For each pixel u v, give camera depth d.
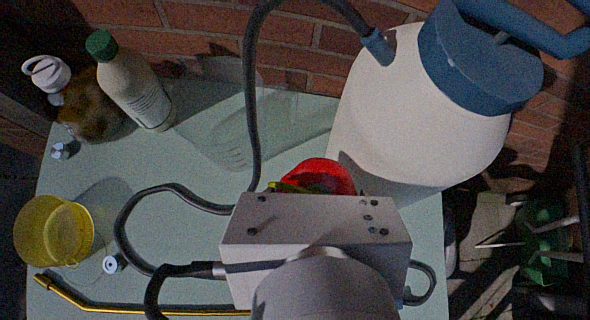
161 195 0.255
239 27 0.248
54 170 0.138
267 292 0.099
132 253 0.215
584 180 0.489
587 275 0.466
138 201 0.230
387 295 0.131
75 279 0.148
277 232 0.136
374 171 0.253
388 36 0.210
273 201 0.158
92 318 0.156
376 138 0.212
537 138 0.767
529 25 0.167
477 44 0.178
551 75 0.463
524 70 0.203
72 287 0.143
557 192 1.584
